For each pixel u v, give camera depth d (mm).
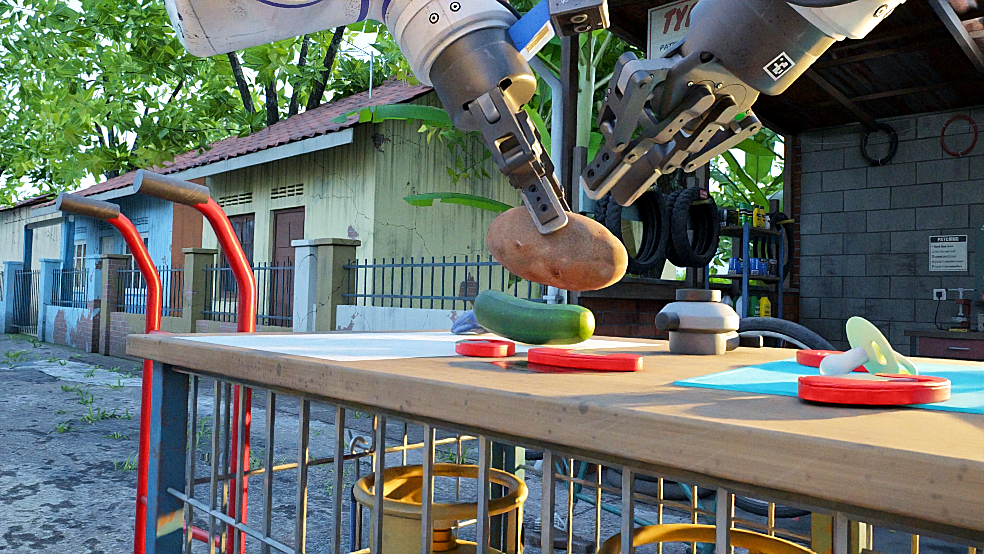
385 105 6430
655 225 4334
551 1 552
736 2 406
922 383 351
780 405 343
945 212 5573
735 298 5059
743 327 2438
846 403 337
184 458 744
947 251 5548
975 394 392
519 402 362
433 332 950
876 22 398
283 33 562
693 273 4917
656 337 4709
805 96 5593
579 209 4025
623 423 319
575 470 3999
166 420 732
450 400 398
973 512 227
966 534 253
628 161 480
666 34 3697
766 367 528
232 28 530
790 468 267
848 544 281
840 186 6123
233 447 1033
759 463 275
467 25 549
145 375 1279
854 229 6030
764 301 5055
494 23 556
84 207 1203
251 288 1042
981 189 5414
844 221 6089
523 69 556
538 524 3000
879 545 3072
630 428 316
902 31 4342
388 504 704
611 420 323
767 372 489
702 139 480
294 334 825
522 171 508
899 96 5475
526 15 565
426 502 454
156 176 949
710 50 419
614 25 4460
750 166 10778
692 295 672
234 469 1030
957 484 230
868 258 5945
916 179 5724
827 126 6220
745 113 494
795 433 269
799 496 294
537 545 2941
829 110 5884
